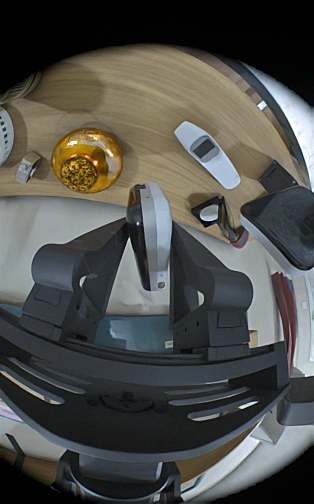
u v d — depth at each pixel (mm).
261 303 457
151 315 237
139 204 53
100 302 71
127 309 222
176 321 72
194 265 51
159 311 246
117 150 112
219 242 409
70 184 122
